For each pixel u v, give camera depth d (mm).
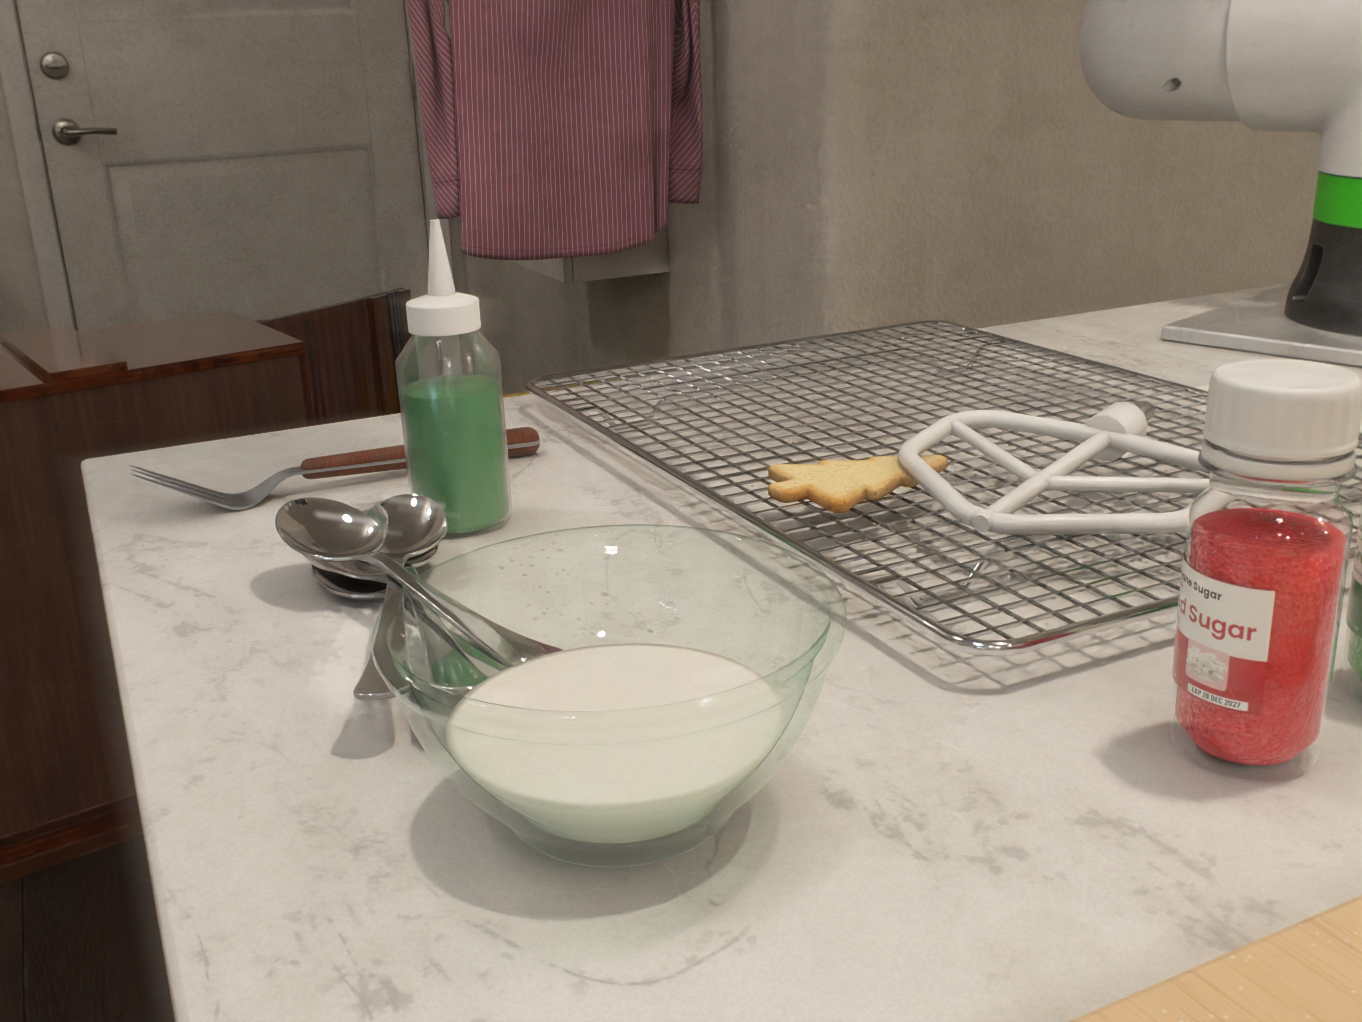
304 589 544
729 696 378
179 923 338
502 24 2126
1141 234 2360
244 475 692
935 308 2220
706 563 554
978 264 2231
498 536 593
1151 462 658
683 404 793
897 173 2116
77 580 1909
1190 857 349
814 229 2122
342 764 410
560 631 496
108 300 3580
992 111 2157
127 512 643
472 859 360
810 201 2118
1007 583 523
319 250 3776
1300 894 333
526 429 702
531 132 2196
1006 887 340
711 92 2357
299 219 3729
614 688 386
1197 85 904
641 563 557
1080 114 2231
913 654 467
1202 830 360
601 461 692
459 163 2158
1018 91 2167
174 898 348
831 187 2074
